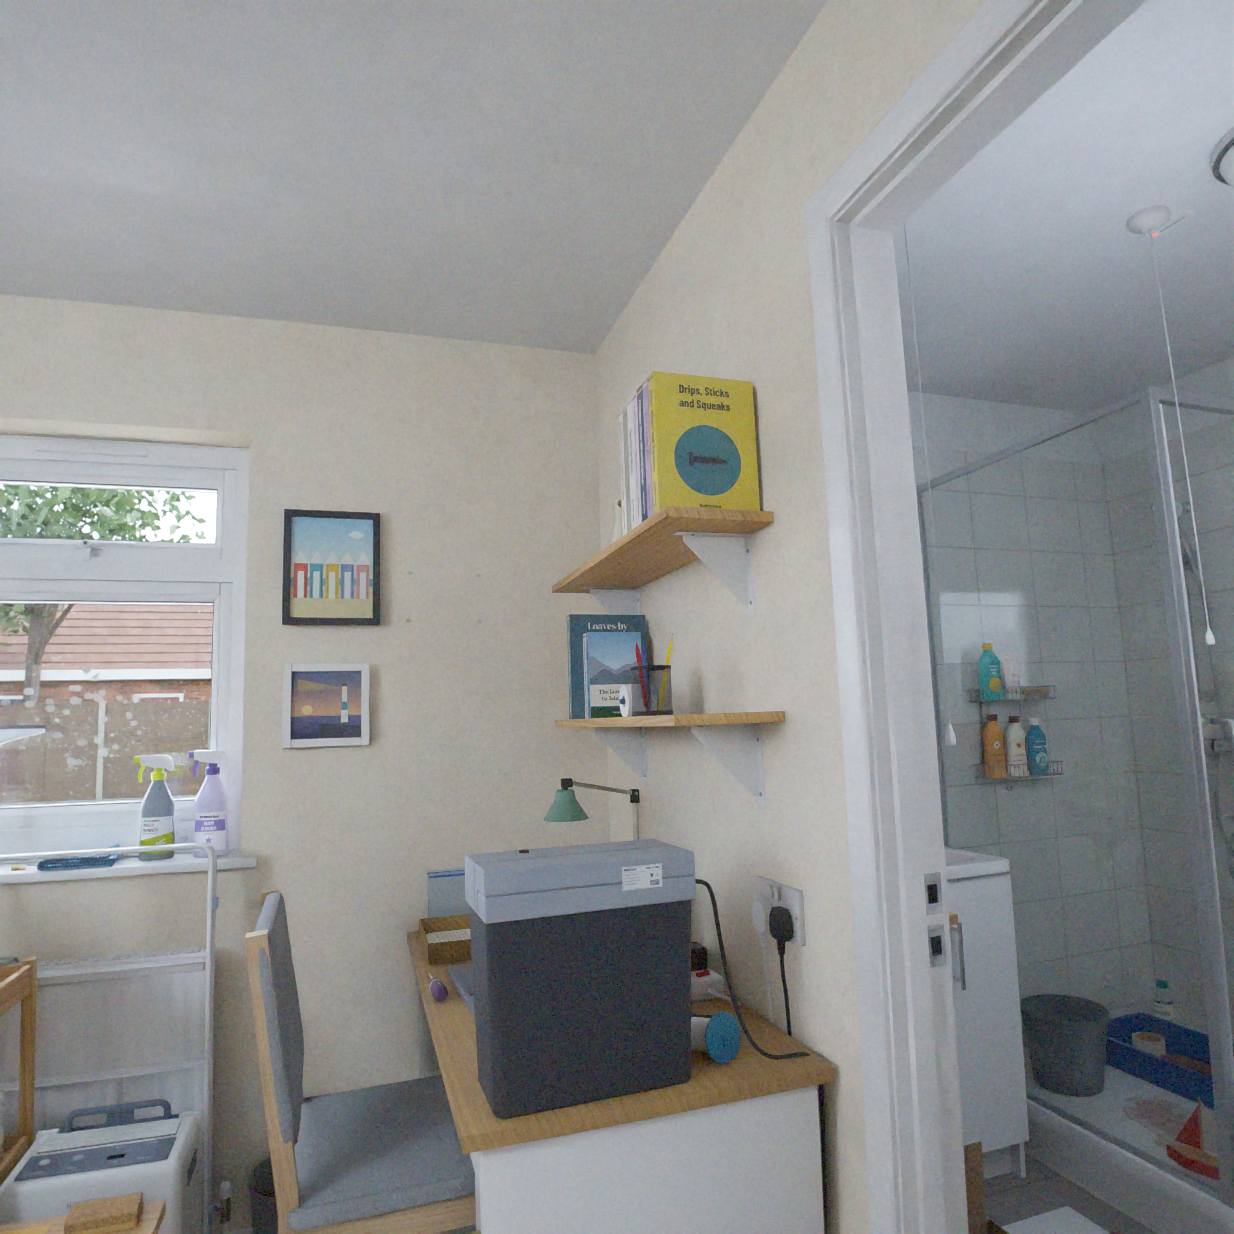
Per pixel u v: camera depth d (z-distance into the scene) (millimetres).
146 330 2051
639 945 1124
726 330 1571
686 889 1153
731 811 1536
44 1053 1716
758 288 1446
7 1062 1694
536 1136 1027
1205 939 1749
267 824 1994
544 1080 1060
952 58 946
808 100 1283
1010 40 877
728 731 1427
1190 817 1790
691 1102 1095
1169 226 1821
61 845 1958
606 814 2265
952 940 2094
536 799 2210
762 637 1426
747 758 1432
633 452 1479
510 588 2263
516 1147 1032
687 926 1151
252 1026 1924
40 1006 1727
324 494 2139
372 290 2029
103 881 1867
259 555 2069
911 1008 1068
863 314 1189
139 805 2045
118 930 1863
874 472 1159
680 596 1785
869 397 1172
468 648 2205
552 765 2236
